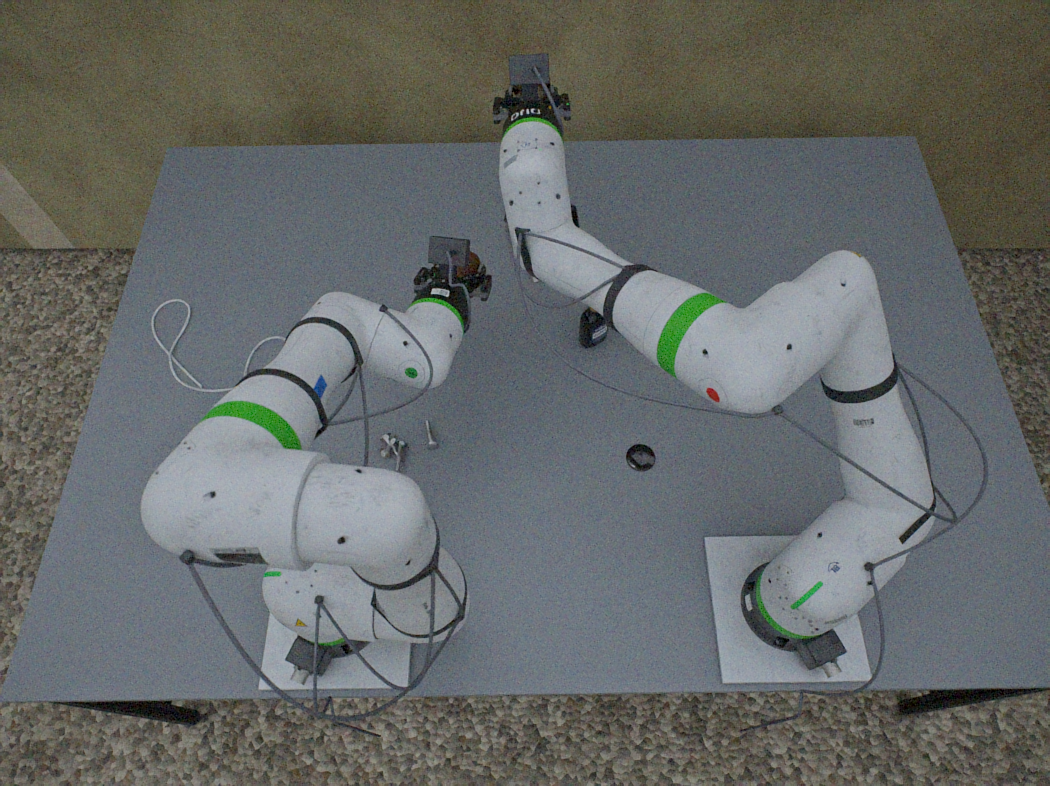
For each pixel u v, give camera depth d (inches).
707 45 75.44
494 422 59.15
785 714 75.38
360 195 70.69
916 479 43.76
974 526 54.80
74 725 75.38
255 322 63.87
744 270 66.13
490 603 52.40
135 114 83.69
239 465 29.37
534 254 46.51
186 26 73.90
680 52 76.18
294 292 65.35
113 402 60.27
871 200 69.92
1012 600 52.23
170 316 64.24
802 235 67.98
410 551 29.83
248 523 28.52
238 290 65.50
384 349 43.97
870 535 43.90
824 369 41.60
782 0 71.07
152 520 28.98
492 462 57.52
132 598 52.75
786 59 76.84
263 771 73.27
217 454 29.82
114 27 74.04
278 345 62.75
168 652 50.98
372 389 60.66
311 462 29.92
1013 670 50.02
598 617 51.88
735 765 73.22
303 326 41.37
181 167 72.60
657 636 51.25
